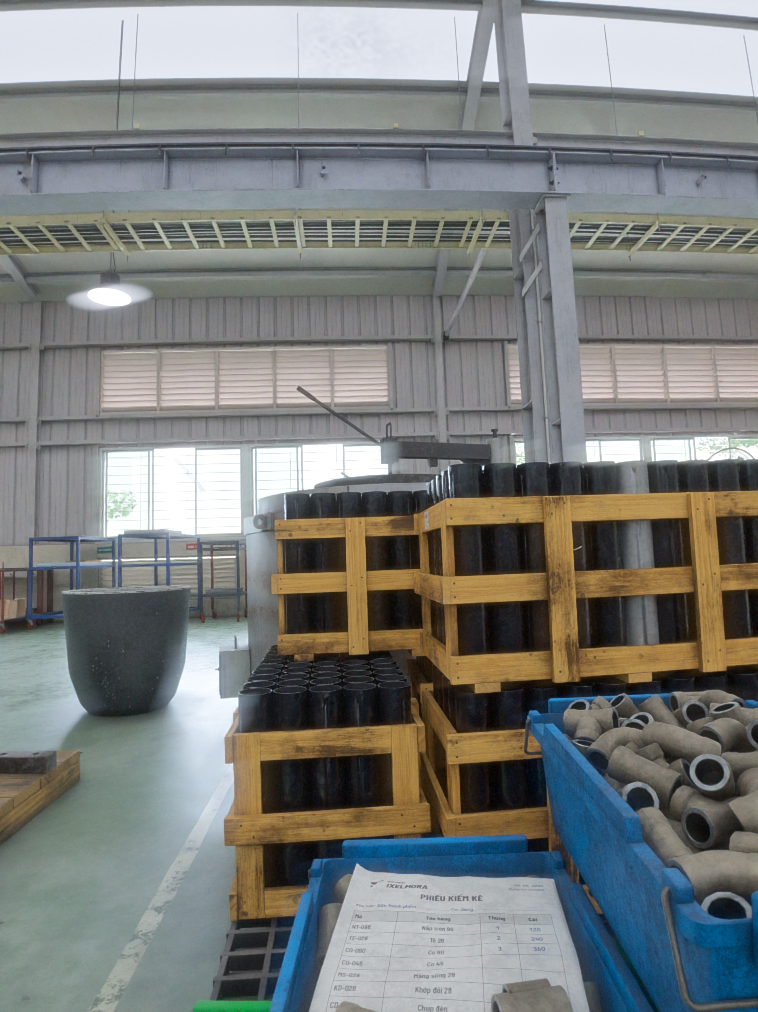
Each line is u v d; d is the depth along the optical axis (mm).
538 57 7611
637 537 1411
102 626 3709
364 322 11654
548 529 1349
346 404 11409
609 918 672
